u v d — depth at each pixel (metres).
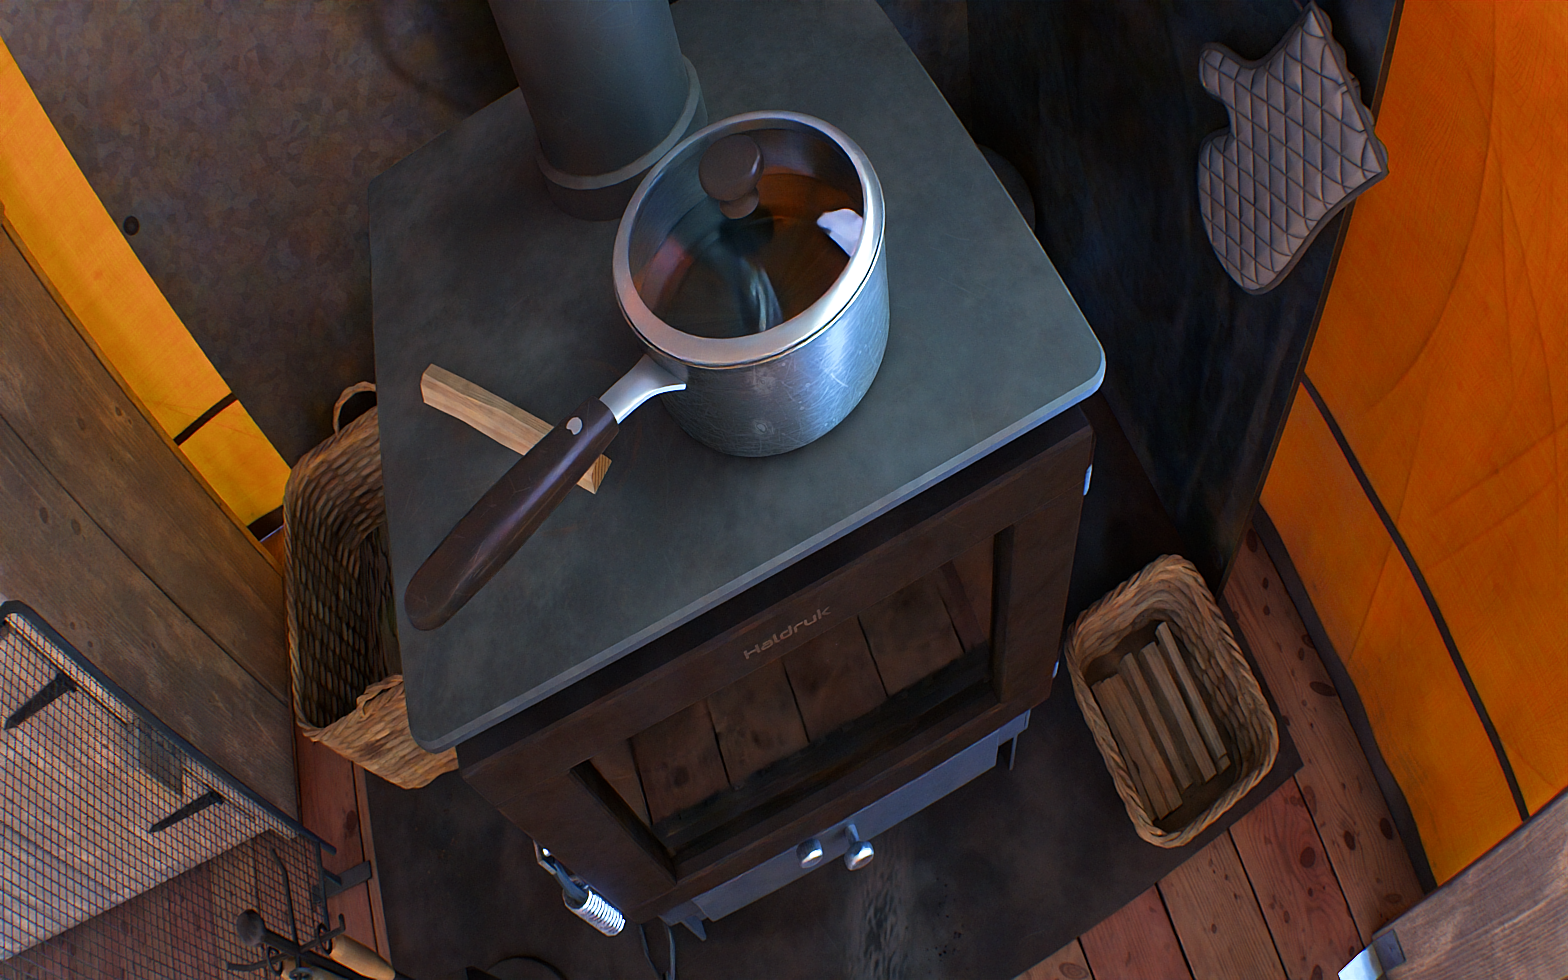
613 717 0.582
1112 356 1.236
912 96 0.681
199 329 1.129
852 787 0.846
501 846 1.251
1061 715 1.174
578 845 0.695
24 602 0.803
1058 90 1.115
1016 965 1.050
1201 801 1.073
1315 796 1.040
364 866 1.271
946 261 0.605
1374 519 0.916
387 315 0.700
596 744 0.598
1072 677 1.117
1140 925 1.037
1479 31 0.532
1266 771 0.977
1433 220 0.677
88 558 0.963
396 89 1.052
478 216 0.726
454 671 0.547
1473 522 0.733
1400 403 0.811
